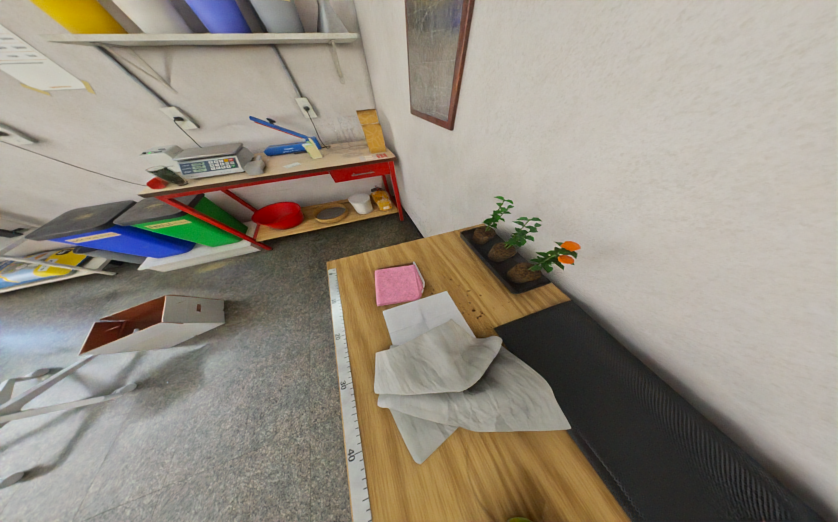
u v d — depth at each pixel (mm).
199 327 1039
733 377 219
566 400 259
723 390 232
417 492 210
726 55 148
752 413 217
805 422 186
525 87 299
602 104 225
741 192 166
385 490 211
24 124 843
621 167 233
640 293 271
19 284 1256
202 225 1219
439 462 225
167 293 1306
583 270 340
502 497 205
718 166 171
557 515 196
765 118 144
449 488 211
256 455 742
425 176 903
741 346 204
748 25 136
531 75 284
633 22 181
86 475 718
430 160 768
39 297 1315
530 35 264
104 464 737
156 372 960
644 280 260
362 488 212
